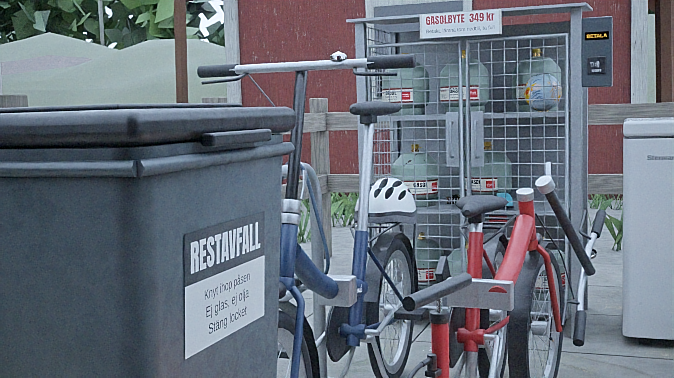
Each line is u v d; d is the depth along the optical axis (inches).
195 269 42.86
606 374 107.70
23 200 40.10
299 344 70.49
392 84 132.42
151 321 39.59
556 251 134.42
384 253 99.83
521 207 88.39
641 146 115.42
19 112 42.27
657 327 117.15
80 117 37.79
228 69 78.32
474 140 124.69
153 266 39.36
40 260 40.28
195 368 43.57
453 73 129.15
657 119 120.26
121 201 38.17
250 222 48.65
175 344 41.53
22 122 38.98
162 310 40.21
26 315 41.14
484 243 90.28
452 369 111.63
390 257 103.70
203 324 43.97
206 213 43.80
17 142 39.35
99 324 39.55
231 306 46.93
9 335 41.75
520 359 86.53
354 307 91.19
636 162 115.87
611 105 170.67
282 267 72.31
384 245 101.27
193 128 41.27
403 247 108.34
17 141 39.29
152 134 37.92
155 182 39.03
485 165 134.66
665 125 113.91
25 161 39.28
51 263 40.06
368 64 73.39
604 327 129.97
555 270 99.76
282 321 70.47
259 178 49.67
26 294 40.93
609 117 171.05
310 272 76.36
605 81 118.72
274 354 53.14
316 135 195.32
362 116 95.09
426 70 134.36
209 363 44.99
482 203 88.94
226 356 46.84
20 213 40.29
